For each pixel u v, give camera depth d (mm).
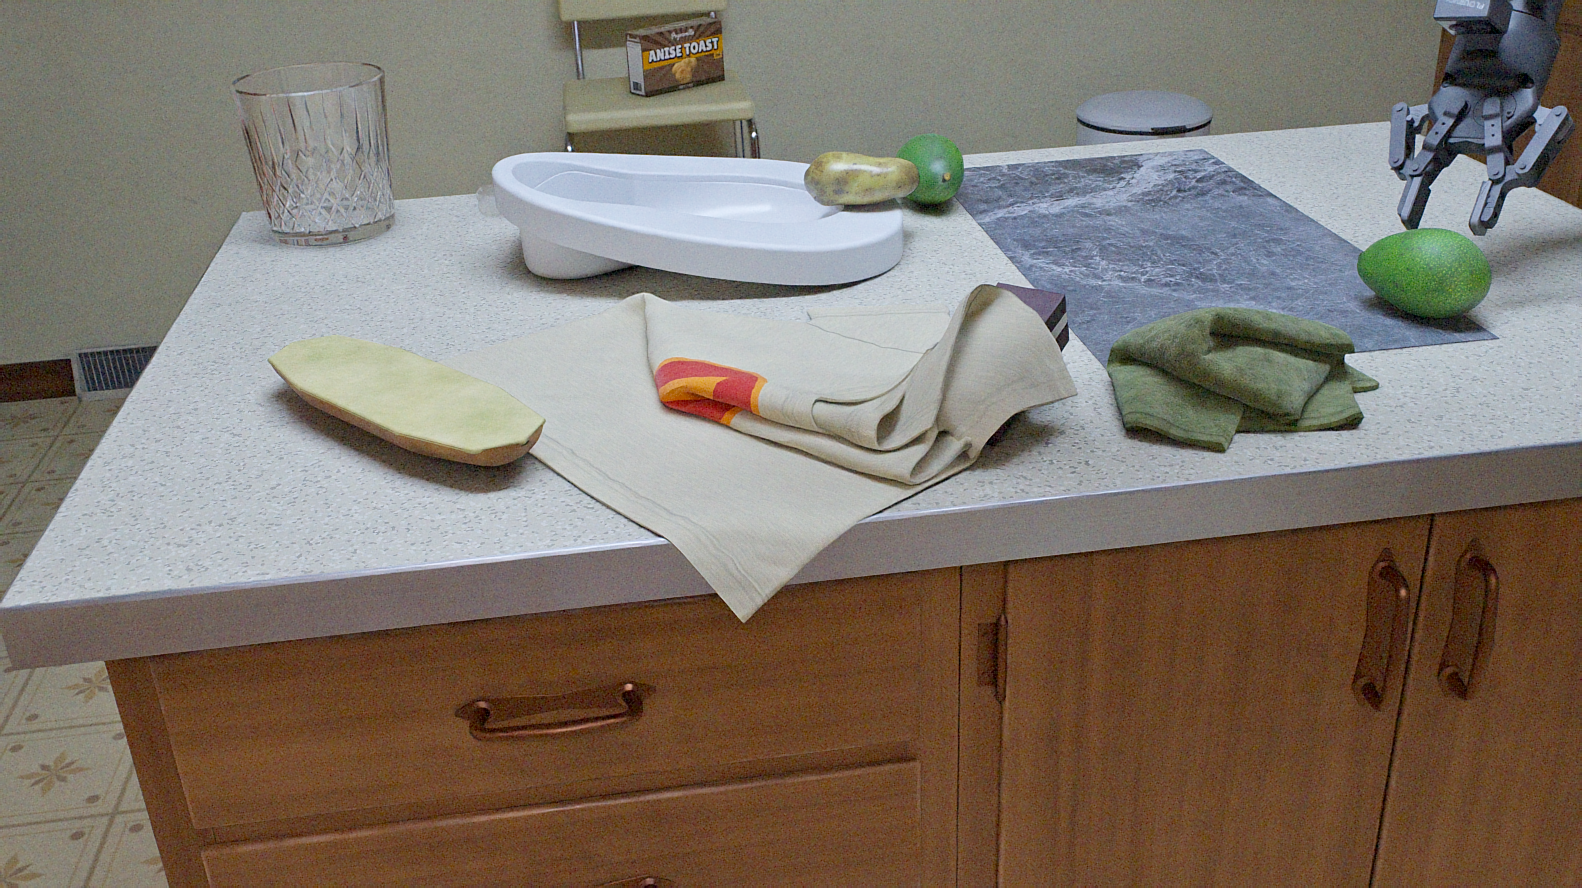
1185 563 1007
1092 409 1039
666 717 1000
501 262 1378
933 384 968
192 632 878
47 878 1996
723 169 1453
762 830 1053
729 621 974
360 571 878
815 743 1027
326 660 943
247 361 1183
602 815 1027
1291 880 1149
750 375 1037
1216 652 1043
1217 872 1134
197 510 957
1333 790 1115
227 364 1179
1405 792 1127
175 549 912
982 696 1043
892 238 1305
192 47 3213
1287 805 1115
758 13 3355
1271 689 1065
